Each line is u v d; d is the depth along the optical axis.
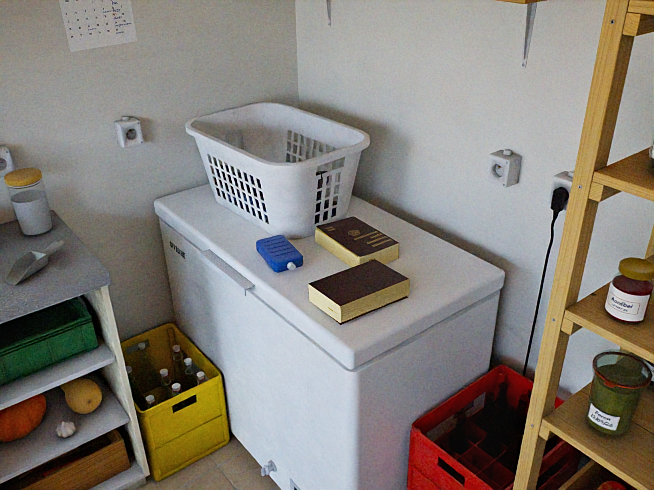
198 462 2.220
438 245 1.840
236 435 2.252
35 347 1.715
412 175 2.041
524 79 1.591
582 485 1.526
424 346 1.597
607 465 1.206
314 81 2.305
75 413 1.942
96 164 2.020
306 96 2.376
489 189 1.799
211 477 2.162
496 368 1.854
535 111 1.595
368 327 1.495
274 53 2.276
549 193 1.639
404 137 2.014
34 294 1.555
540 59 1.536
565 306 1.169
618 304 1.117
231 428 2.272
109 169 2.054
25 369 1.722
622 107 1.410
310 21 2.212
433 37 1.786
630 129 1.411
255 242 1.875
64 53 1.832
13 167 1.813
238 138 2.319
